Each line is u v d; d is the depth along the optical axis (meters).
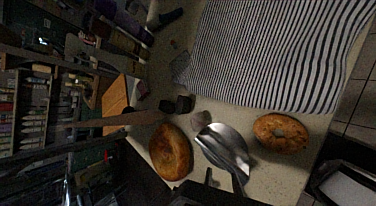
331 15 0.147
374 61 0.584
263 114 0.216
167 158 0.350
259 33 0.216
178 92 0.367
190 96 0.334
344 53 0.124
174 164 0.307
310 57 0.140
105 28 0.326
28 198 0.899
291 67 0.154
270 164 0.204
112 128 1.004
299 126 0.169
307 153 0.176
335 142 0.553
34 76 1.527
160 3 0.474
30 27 3.193
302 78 0.140
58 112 1.849
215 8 0.271
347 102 0.628
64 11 3.618
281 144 0.180
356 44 0.155
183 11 0.380
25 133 1.605
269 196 0.201
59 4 0.899
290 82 0.149
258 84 0.191
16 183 3.674
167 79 0.407
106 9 0.308
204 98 0.302
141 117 0.297
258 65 0.207
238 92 0.218
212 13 0.271
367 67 0.596
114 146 2.461
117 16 0.333
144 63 0.522
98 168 2.224
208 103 0.294
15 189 3.487
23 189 3.556
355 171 0.301
